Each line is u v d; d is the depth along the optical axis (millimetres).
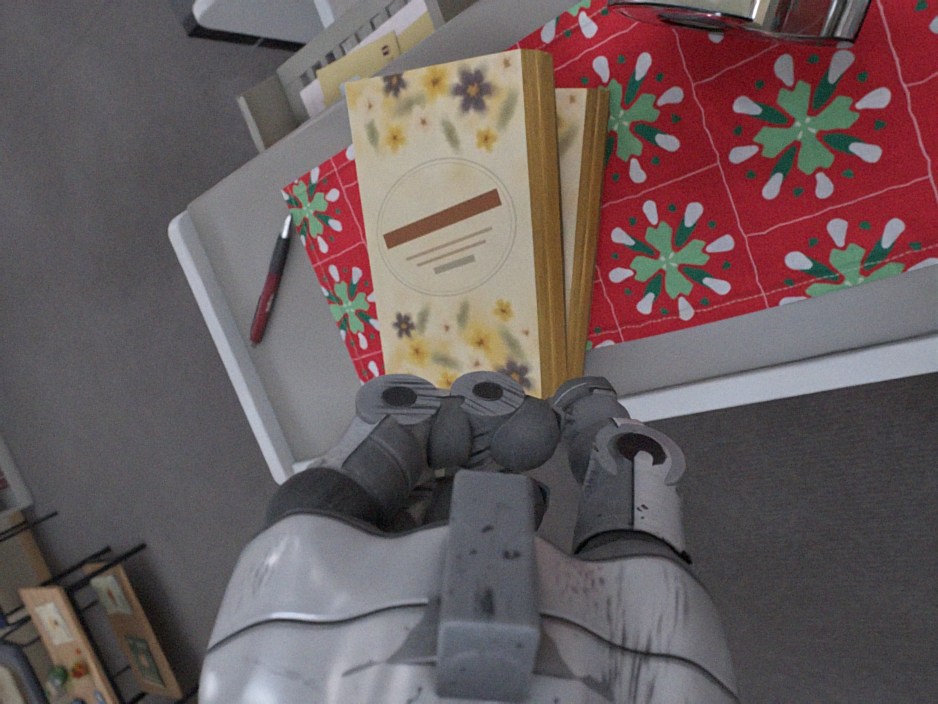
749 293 340
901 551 1351
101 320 2773
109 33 2168
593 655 107
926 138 281
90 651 2890
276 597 115
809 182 309
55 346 3071
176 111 2113
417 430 158
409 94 317
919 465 1283
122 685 3992
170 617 3326
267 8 990
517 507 104
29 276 2992
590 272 371
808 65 296
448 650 89
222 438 2563
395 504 148
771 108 308
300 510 127
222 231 548
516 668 91
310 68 658
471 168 312
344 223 472
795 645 1543
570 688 100
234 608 120
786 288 329
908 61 276
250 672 109
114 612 3269
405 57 405
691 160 334
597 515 156
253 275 544
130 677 3880
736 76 312
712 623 125
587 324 393
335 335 515
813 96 298
